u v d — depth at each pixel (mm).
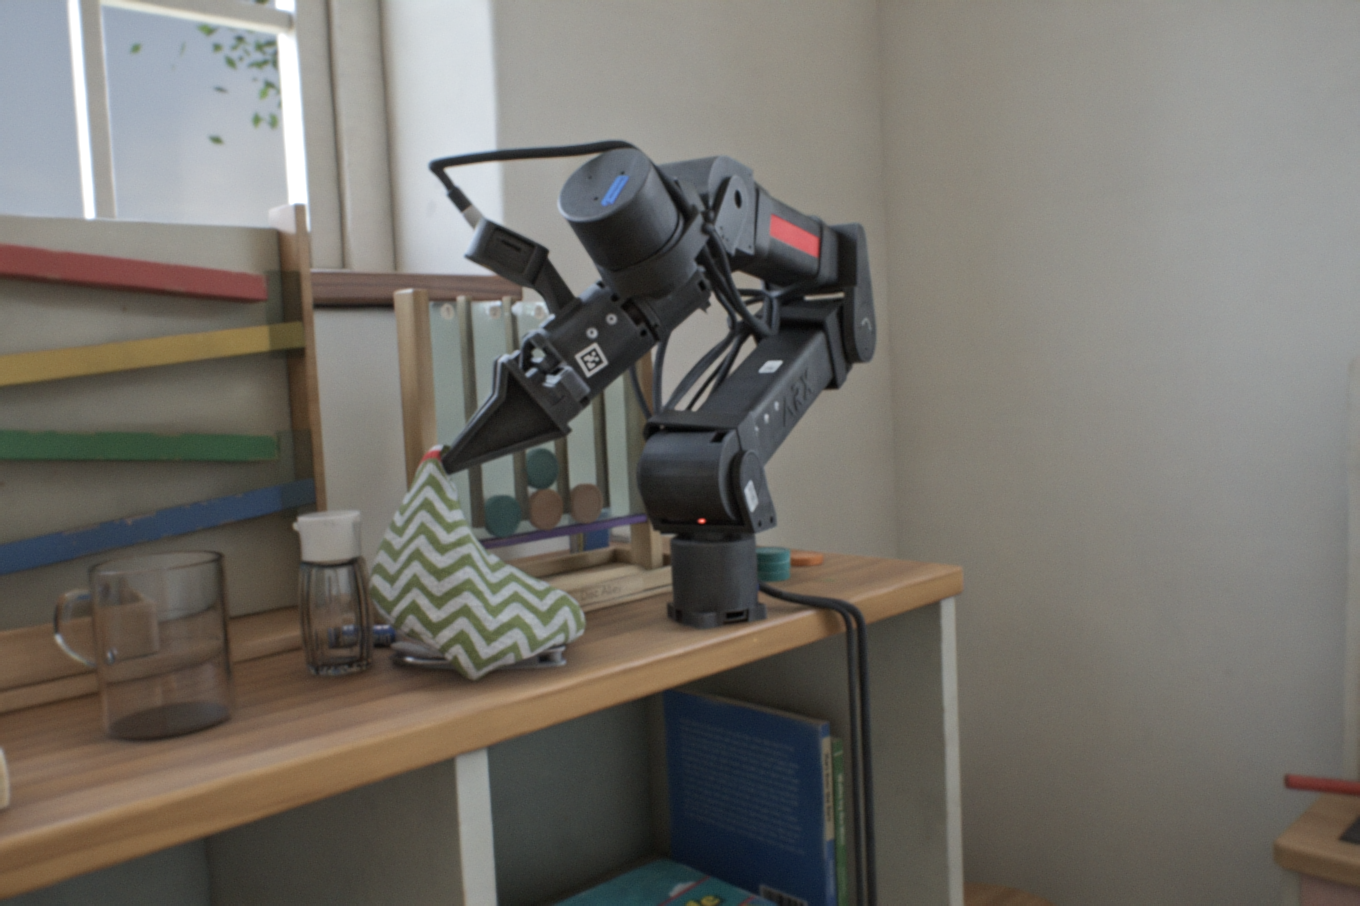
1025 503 1473
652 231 686
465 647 655
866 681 845
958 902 992
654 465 773
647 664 713
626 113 1250
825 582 925
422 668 712
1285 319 1233
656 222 685
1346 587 1096
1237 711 1303
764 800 1053
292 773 550
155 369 796
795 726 1018
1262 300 1248
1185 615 1337
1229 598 1299
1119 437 1376
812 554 1020
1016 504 1482
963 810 1578
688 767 1122
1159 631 1361
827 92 1497
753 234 804
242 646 752
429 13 1206
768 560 939
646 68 1270
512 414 719
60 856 477
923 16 1519
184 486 812
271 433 857
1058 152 1401
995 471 1500
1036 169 1423
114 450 749
